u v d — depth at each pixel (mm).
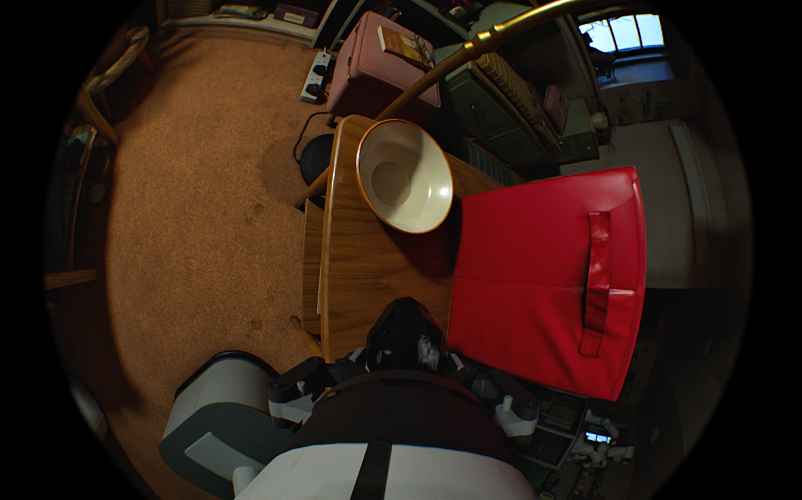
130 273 302
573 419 1619
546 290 212
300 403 79
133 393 206
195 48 321
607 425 1036
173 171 401
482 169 1346
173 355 378
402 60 488
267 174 608
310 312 530
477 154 1315
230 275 538
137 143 279
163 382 324
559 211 199
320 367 119
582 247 177
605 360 135
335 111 605
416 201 288
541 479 893
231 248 543
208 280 492
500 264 269
